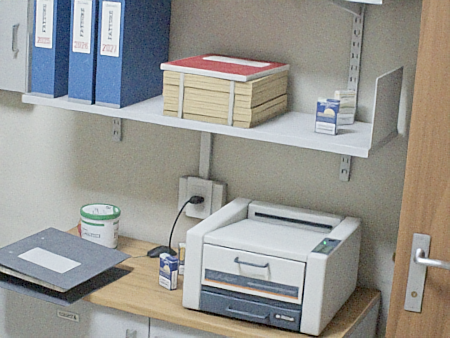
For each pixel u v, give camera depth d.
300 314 2.460
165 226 3.042
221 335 2.528
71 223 3.183
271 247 2.458
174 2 2.869
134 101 2.738
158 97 2.849
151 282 2.752
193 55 2.880
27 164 3.205
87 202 3.140
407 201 2.401
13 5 3.000
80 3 2.638
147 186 3.037
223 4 2.808
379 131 2.473
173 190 3.003
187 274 2.553
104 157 3.078
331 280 2.483
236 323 2.521
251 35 2.794
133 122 3.009
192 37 2.869
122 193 3.080
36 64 2.740
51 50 2.711
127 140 3.032
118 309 2.641
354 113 2.707
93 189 3.120
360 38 2.654
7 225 3.293
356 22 2.662
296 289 2.442
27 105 3.156
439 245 2.397
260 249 2.464
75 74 2.691
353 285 2.736
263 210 2.775
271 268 2.455
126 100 2.693
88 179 3.120
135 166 3.040
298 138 2.469
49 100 2.744
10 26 3.021
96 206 2.963
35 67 2.743
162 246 2.962
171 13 2.880
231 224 2.682
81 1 2.635
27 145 3.189
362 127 2.637
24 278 2.605
